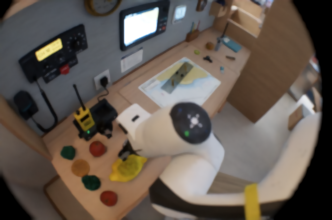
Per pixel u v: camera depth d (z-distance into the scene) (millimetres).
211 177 229
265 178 123
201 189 210
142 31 673
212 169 234
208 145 221
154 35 766
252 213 101
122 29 574
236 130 1612
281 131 1644
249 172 1292
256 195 113
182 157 252
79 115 513
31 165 725
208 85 859
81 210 954
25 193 622
